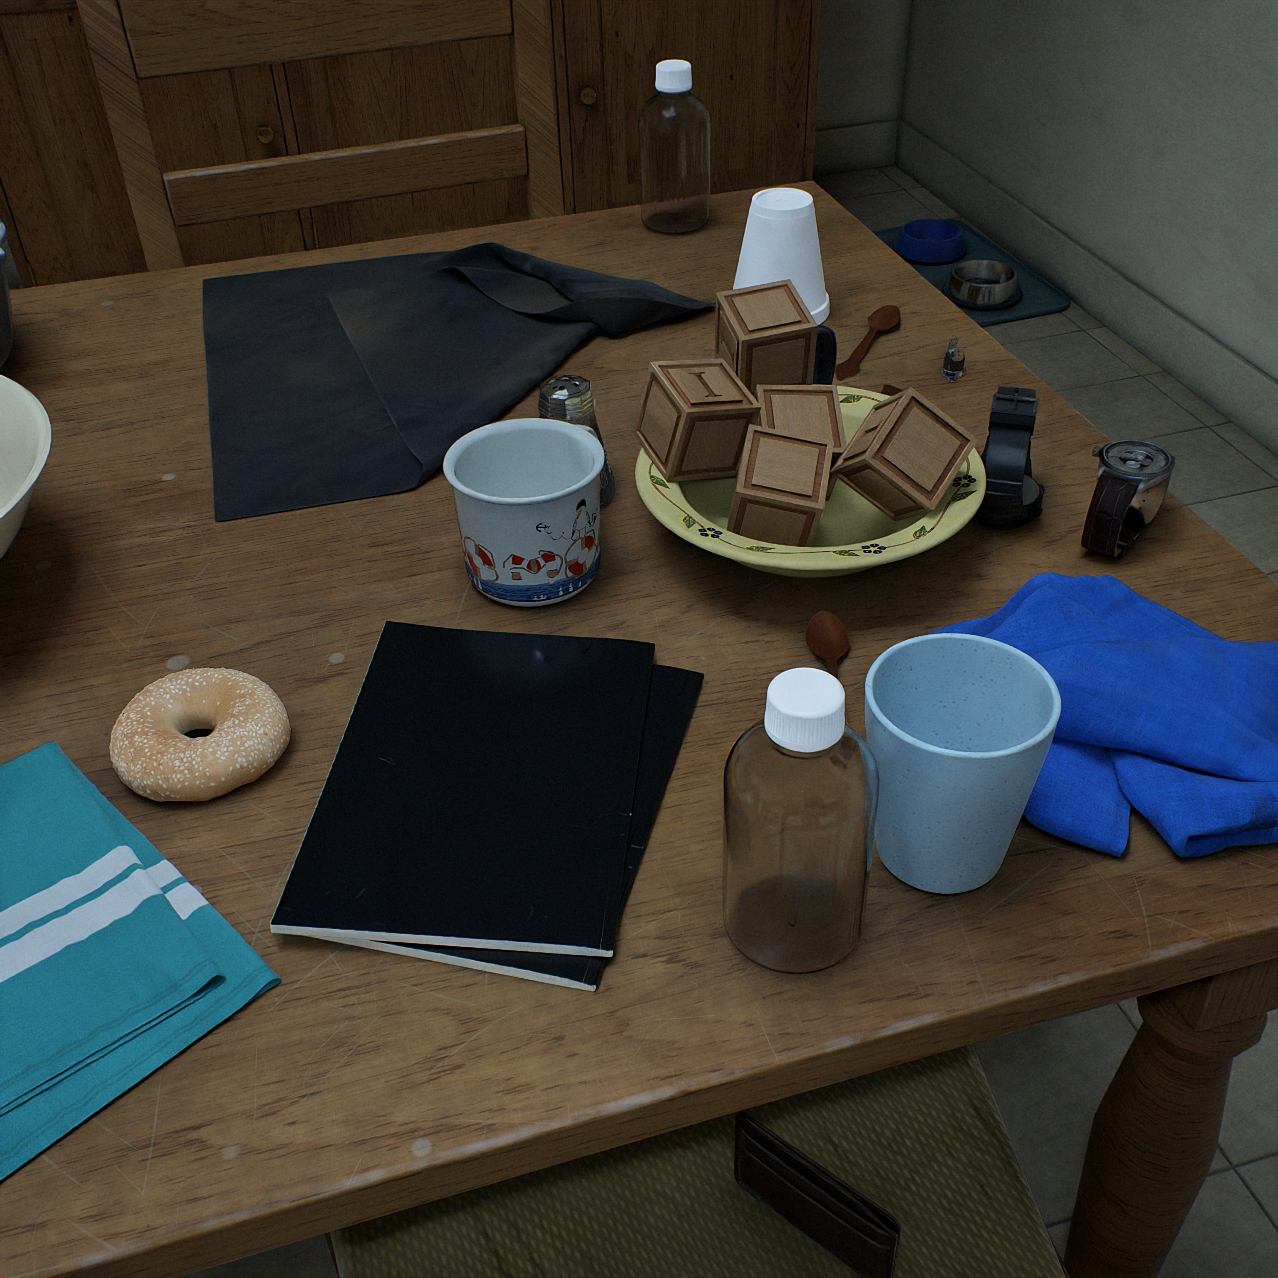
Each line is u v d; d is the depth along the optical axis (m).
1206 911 0.607
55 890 0.628
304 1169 0.521
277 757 0.689
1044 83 2.798
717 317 0.881
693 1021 0.568
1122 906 0.610
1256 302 2.333
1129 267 2.648
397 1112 0.539
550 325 1.076
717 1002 0.575
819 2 2.702
